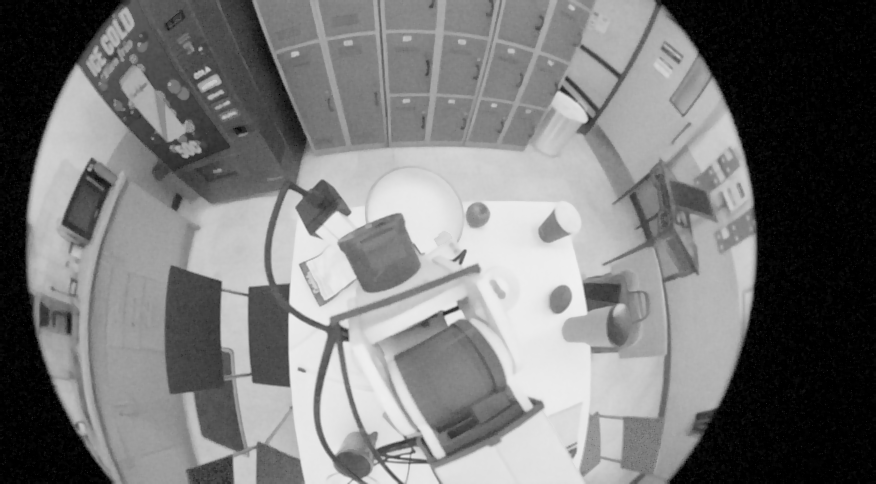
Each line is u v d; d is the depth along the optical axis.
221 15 0.358
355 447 0.292
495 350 0.097
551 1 0.383
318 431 0.123
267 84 0.909
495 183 1.460
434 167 1.521
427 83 1.057
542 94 1.005
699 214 0.358
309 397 0.397
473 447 0.071
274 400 0.982
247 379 1.023
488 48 0.785
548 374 0.385
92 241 0.421
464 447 0.076
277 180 1.331
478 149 1.588
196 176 1.103
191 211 1.519
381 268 0.150
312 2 0.524
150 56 0.261
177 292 0.438
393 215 0.166
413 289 0.113
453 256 0.261
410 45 0.817
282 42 0.701
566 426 0.314
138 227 0.780
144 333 0.729
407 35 0.759
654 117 0.670
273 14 0.529
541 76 0.876
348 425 0.372
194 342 0.452
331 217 0.186
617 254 1.208
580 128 1.792
